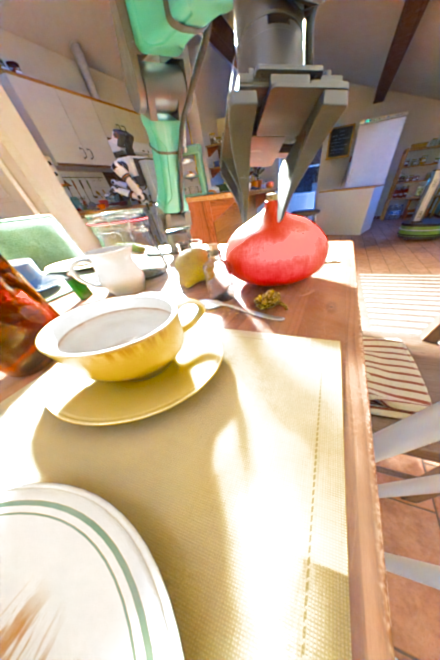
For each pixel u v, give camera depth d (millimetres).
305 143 196
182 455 136
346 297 304
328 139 3995
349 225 3498
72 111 2198
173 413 163
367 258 2452
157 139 397
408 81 2971
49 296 424
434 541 533
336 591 85
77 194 2685
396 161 3919
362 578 89
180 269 378
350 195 3227
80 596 83
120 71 2746
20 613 83
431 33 2019
